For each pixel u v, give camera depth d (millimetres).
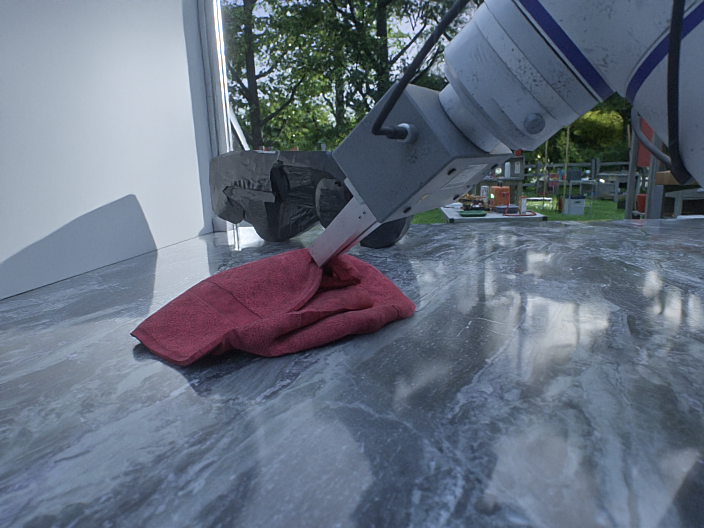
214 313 383
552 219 8159
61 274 624
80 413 267
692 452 213
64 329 418
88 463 219
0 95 533
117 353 357
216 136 1107
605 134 20142
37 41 588
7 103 542
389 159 289
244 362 332
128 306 487
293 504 188
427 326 395
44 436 244
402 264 656
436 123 277
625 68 239
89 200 681
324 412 259
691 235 825
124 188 766
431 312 433
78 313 467
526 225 1038
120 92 758
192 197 1011
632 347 336
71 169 645
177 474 209
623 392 270
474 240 850
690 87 210
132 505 190
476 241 837
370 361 326
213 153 1114
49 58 607
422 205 334
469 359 324
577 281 529
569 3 234
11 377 319
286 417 255
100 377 314
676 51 192
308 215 871
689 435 226
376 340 366
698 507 179
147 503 191
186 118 987
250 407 267
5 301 524
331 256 405
